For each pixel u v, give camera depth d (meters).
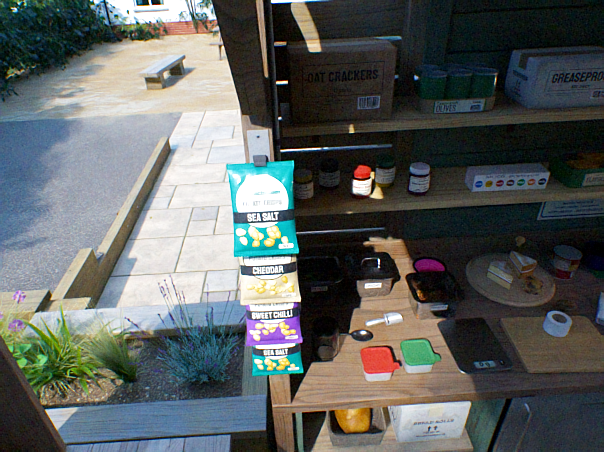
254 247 0.849
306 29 1.399
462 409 1.482
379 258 1.609
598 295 1.584
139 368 1.730
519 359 1.359
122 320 1.919
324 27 1.399
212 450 1.276
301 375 1.343
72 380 1.767
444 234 1.809
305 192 1.419
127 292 3.766
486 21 1.364
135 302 3.652
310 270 1.708
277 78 1.480
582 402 1.350
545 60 1.242
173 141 6.743
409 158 1.611
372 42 1.256
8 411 1.166
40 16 11.399
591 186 1.454
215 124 7.327
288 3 1.356
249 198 0.817
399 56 1.458
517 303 1.545
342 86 1.232
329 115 1.277
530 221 1.792
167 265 4.069
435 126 1.278
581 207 1.763
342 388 1.298
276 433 1.340
